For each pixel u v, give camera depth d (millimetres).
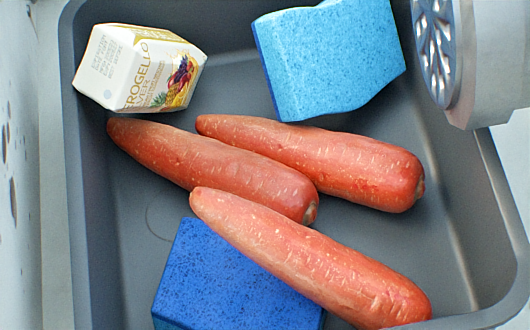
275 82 644
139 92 624
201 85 715
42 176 686
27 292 591
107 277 599
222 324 581
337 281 556
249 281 596
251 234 547
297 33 635
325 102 648
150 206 662
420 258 628
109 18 686
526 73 504
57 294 635
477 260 604
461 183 619
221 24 706
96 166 637
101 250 598
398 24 712
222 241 612
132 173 677
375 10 672
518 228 552
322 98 646
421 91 682
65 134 608
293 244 552
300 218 617
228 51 724
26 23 716
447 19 506
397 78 707
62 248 653
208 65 724
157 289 597
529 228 639
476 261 606
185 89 679
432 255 629
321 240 561
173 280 599
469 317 525
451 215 639
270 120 659
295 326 578
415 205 649
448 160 640
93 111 666
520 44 488
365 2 667
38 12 770
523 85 511
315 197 624
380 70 675
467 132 599
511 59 492
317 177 637
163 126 661
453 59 506
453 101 525
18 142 627
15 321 549
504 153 672
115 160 683
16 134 624
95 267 573
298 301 587
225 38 715
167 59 639
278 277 562
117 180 674
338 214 649
